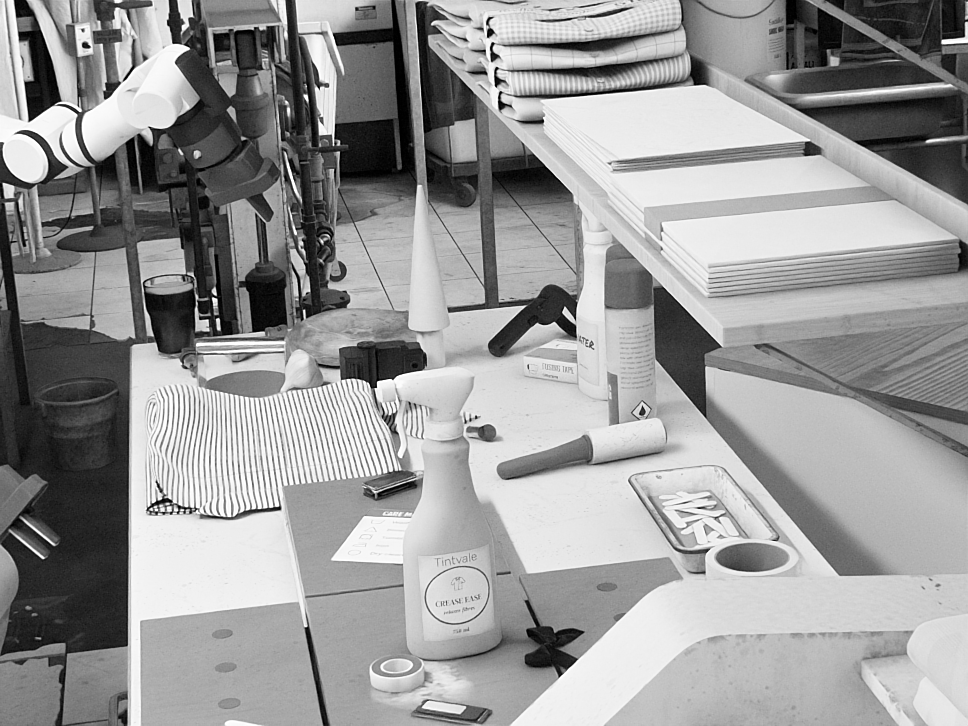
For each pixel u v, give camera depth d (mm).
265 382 2982
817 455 3268
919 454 3125
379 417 2677
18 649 4262
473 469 2592
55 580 4596
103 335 6482
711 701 1428
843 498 3252
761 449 3348
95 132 2894
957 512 3102
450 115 7670
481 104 4392
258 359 3101
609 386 2658
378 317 3167
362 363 2868
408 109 8304
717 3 8302
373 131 8528
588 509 2440
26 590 4555
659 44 2387
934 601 1493
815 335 1584
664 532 2268
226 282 5295
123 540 4799
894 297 1619
